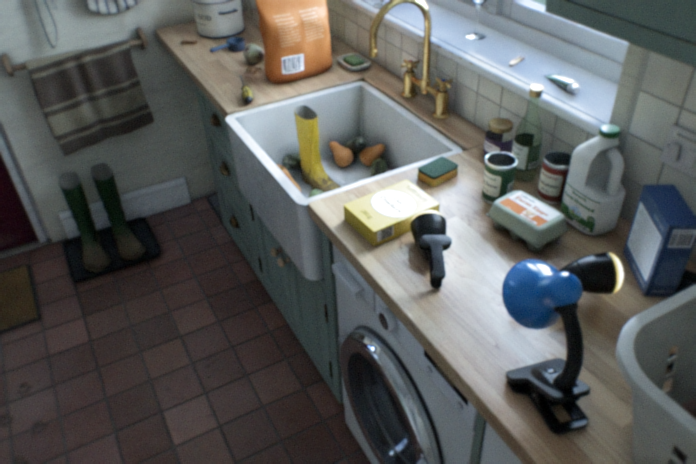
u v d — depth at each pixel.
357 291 1.462
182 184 3.083
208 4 2.417
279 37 2.022
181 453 1.990
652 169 1.315
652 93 1.255
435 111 1.873
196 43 2.475
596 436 0.977
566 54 1.678
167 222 3.030
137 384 2.223
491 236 1.399
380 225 1.373
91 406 2.153
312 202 1.535
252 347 2.347
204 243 2.879
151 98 2.790
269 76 2.108
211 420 2.088
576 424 0.992
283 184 1.625
